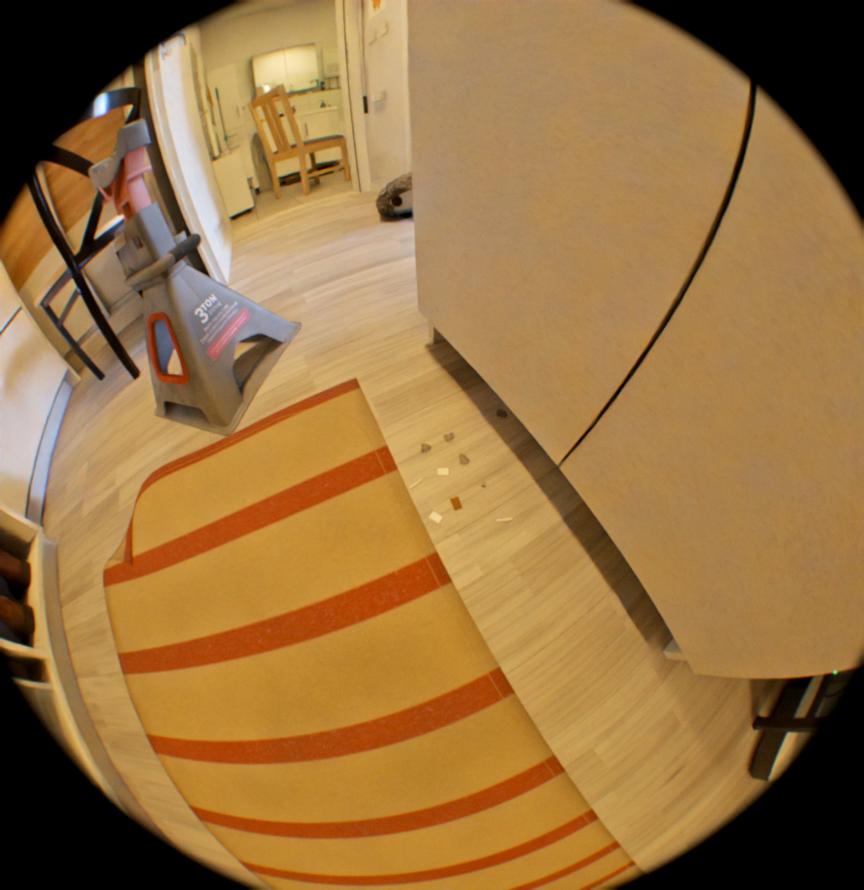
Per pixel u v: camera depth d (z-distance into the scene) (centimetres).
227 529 34.9
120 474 38.9
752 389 9.3
